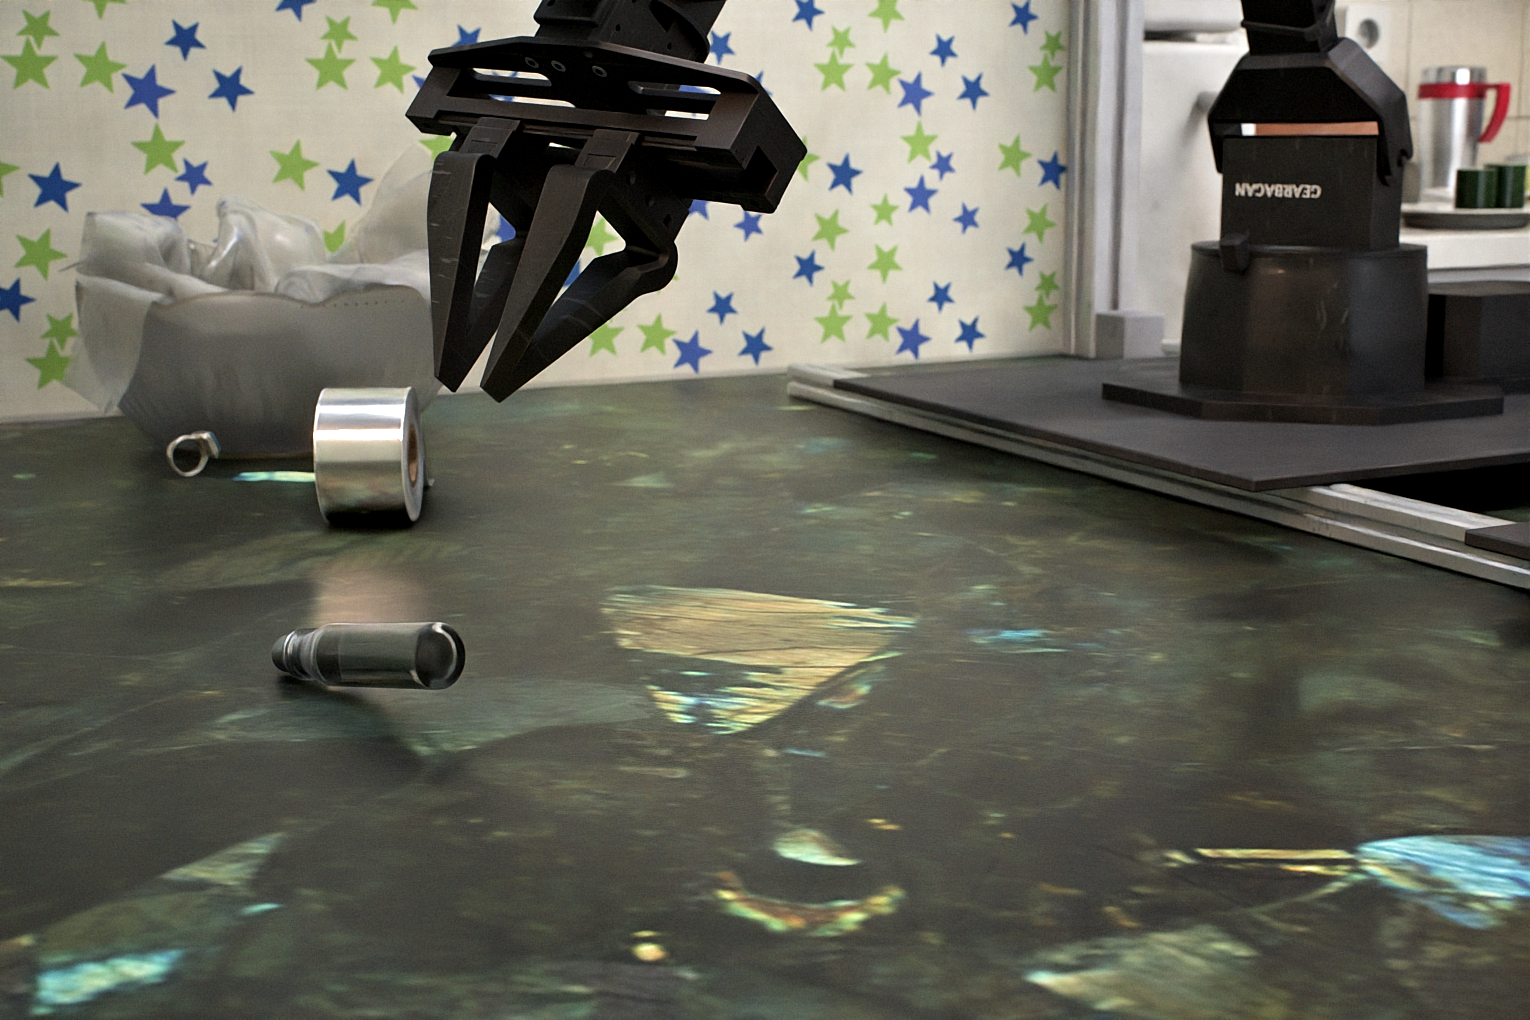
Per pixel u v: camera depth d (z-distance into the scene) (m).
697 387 1.303
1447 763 0.521
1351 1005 0.377
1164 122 1.634
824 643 0.648
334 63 1.210
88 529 0.844
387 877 0.446
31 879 0.446
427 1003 0.381
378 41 1.219
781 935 0.412
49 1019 0.375
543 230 0.613
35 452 1.052
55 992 0.387
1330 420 0.947
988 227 1.436
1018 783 0.507
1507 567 0.719
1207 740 0.542
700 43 0.662
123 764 0.527
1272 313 0.984
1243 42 2.209
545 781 0.511
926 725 0.557
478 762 0.527
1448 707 0.571
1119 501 0.892
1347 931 0.412
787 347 1.381
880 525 0.841
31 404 1.167
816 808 0.489
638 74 0.625
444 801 0.496
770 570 0.756
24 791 0.506
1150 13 1.609
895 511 0.872
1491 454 0.857
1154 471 0.916
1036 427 0.945
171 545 0.810
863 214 1.389
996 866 0.450
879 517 0.859
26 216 1.148
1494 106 2.378
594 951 0.405
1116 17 1.417
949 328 1.437
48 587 0.736
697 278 1.342
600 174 0.608
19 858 0.459
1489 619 0.673
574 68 0.641
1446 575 0.740
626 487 0.936
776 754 0.532
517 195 0.656
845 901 0.430
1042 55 1.431
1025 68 1.427
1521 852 0.456
